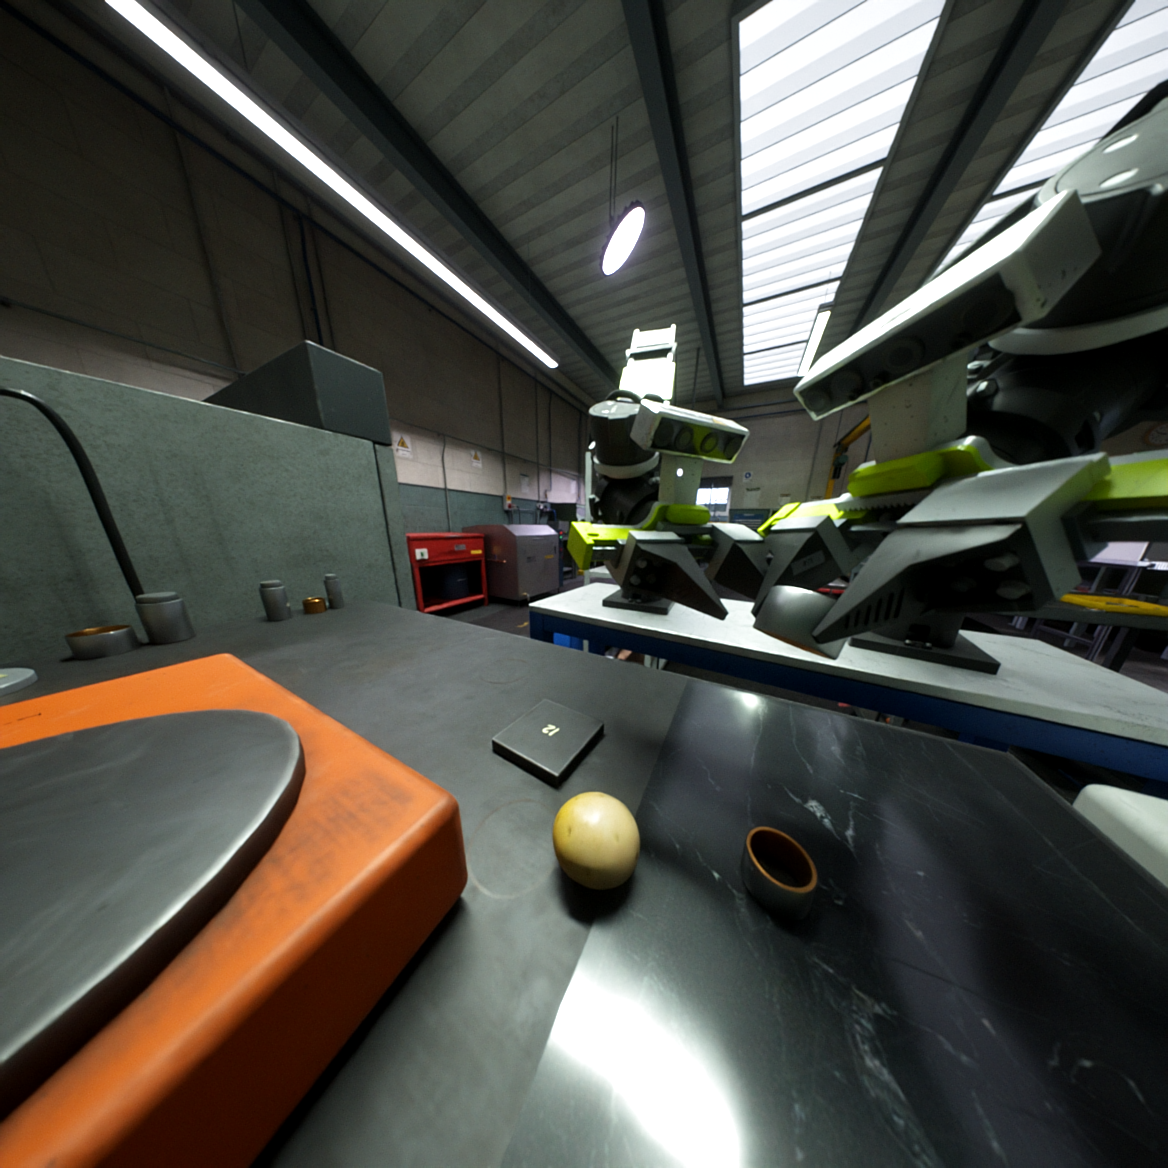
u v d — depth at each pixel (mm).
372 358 2927
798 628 145
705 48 1779
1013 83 1734
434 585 3871
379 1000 132
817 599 143
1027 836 206
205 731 169
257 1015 88
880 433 153
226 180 2040
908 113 1995
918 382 133
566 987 137
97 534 520
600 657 478
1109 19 1643
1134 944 153
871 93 1926
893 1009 131
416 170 2224
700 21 1683
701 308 3567
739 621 550
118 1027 80
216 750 156
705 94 1968
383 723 312
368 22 1709
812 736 301
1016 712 310
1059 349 123
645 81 1753
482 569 3732
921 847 198
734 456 236
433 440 3589
